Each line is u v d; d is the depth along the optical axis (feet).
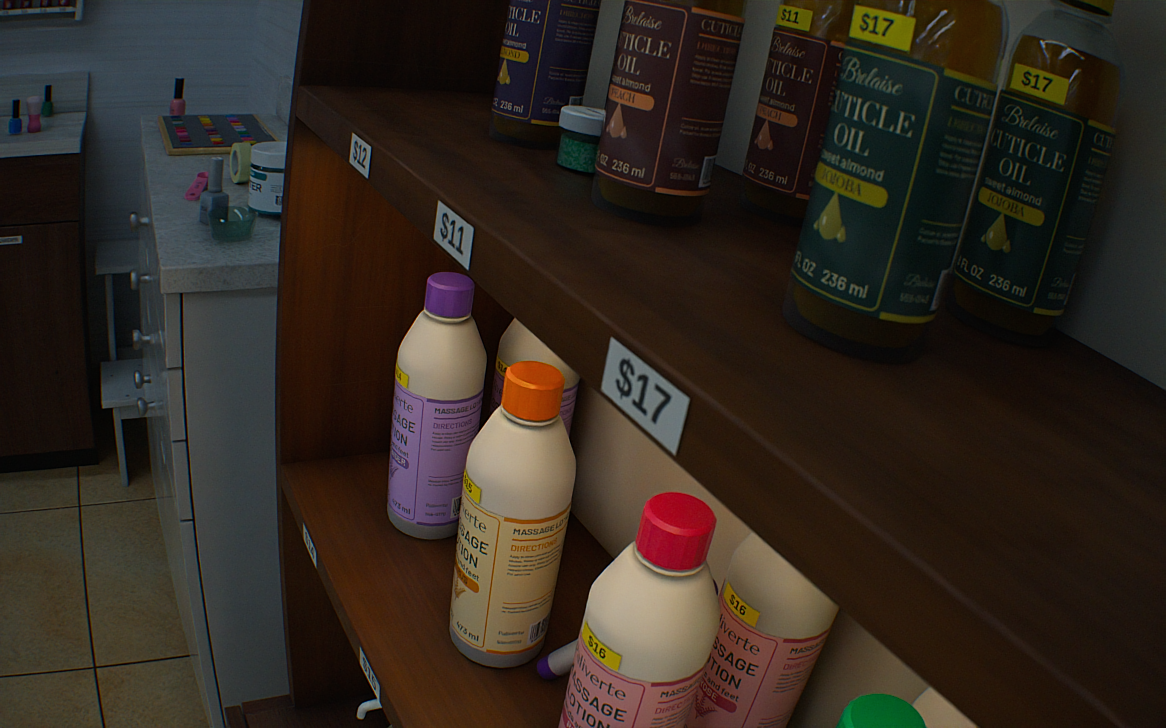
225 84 6.215
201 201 2.919
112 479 5.903
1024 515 0.575
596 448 2.102
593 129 1.281
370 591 1.776
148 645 4.522
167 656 4.495
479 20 1.921
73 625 4.439
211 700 3.368
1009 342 0.963
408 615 1.735
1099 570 0.517
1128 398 0.868
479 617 1.593
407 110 1.623
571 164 1.316
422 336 1.819
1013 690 0.437
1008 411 0.757
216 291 2.684
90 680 4.100
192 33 5.866
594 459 2.113
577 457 2.181
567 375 1.987
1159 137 0.907
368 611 1.716
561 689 1.626
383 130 1.401
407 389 1.847
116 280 6.354
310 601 2.379
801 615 1.297
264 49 5.765
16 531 5.006
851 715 0.846
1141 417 0.819
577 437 2.174
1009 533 0.548
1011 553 0.524
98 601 4.707
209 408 2.841
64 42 5.272
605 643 1.184
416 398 1.839
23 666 3.977
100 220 6.066
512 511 1.487
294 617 2.371
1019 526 0.559
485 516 1.504
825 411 0.682
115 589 4.860
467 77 1.973
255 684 3.464
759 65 1.529
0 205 4.614
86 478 5.813
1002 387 0.814
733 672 1.371
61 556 4.955
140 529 5.484
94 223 6.045
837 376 0.755
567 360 0.838
